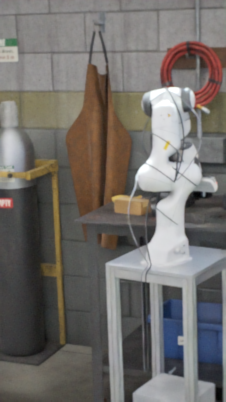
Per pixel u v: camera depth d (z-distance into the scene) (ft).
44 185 16.694
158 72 15.365
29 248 16.217
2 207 16.002
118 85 15.704
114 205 14.785
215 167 15.317
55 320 17.210
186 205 14.398
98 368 14.416
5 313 16.463
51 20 15.944
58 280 16.841
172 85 15.064
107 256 16.480
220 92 15.023
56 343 17.164
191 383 12.110
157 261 12.251
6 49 16.411
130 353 14.854
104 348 16.928
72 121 16.194
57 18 15.891
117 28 15.490
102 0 15.493
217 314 15.034
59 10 15.846
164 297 16.201
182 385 13.138
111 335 12.652
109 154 15.653
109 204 14.872
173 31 15.113
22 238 16.115
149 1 15.166
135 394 12.933
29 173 15.547
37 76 16.285
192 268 12.074
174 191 12.325
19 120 16.617
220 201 14.781
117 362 12.691
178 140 12.328
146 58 15.397
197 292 15.926
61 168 16.484
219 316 15.026
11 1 16.177
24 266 16.227
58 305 16.958
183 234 12.479
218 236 13.167
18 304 16.347
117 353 12.666
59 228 16.654
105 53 15.424
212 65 14.739
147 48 15.349
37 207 16.390
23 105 16.520
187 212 14.111
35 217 16.260
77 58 15.905
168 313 15.276
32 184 16.095
